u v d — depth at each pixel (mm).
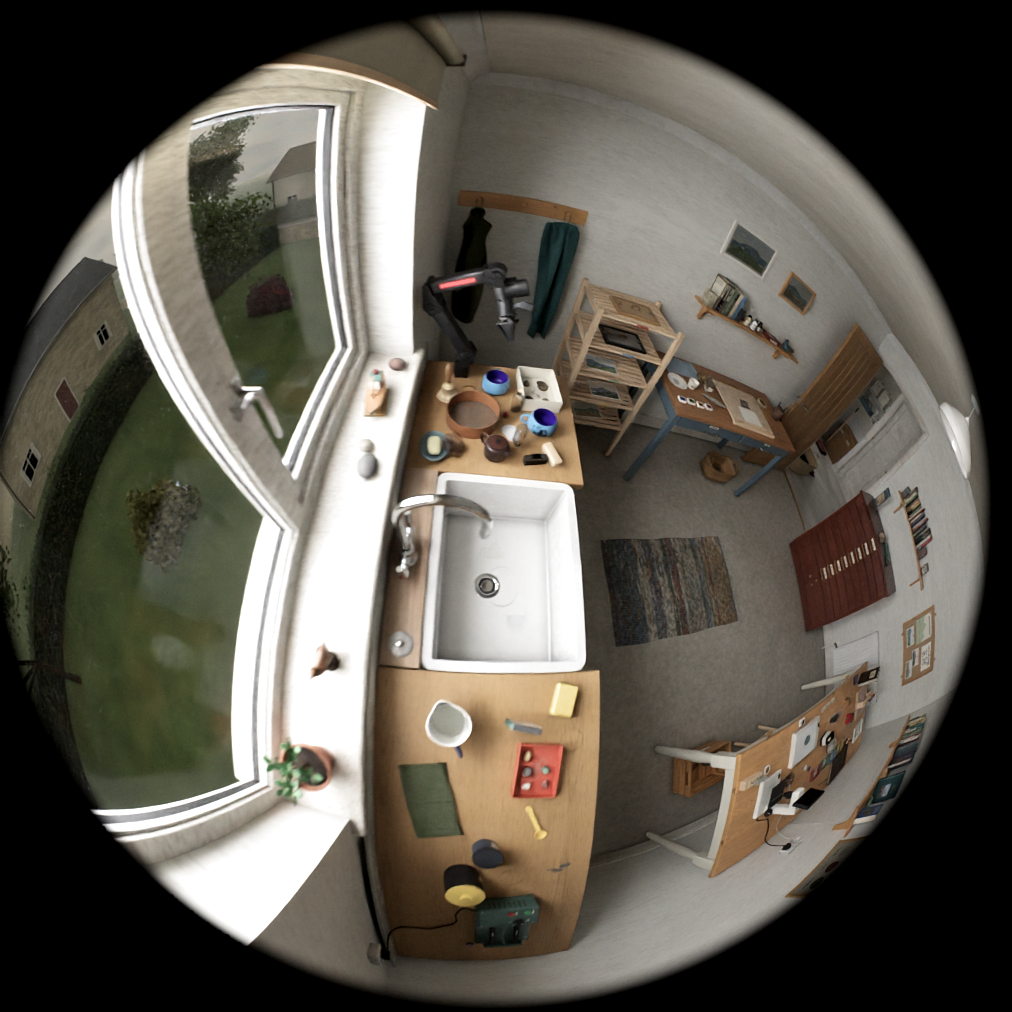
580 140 783
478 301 1635
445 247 1422
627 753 1439
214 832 161
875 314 809
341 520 789
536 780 671
